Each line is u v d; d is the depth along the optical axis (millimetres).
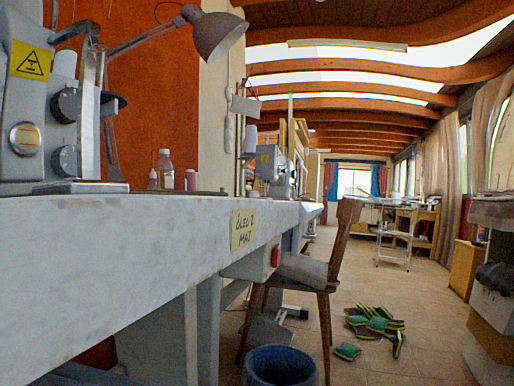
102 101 334
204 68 1311
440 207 3280
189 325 451
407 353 1183
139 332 498
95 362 898
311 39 1857
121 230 68
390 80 2562
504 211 556
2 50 93
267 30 1984
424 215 3458
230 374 1104
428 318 1563
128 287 73
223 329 1506
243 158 1410
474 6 1252
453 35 1319
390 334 1351
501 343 660
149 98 966
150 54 907
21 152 123
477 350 894
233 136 1823
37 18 119
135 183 985
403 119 3695
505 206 548
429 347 1206
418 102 2921
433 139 3356
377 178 7261
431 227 3798
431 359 1093
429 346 1216
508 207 539
